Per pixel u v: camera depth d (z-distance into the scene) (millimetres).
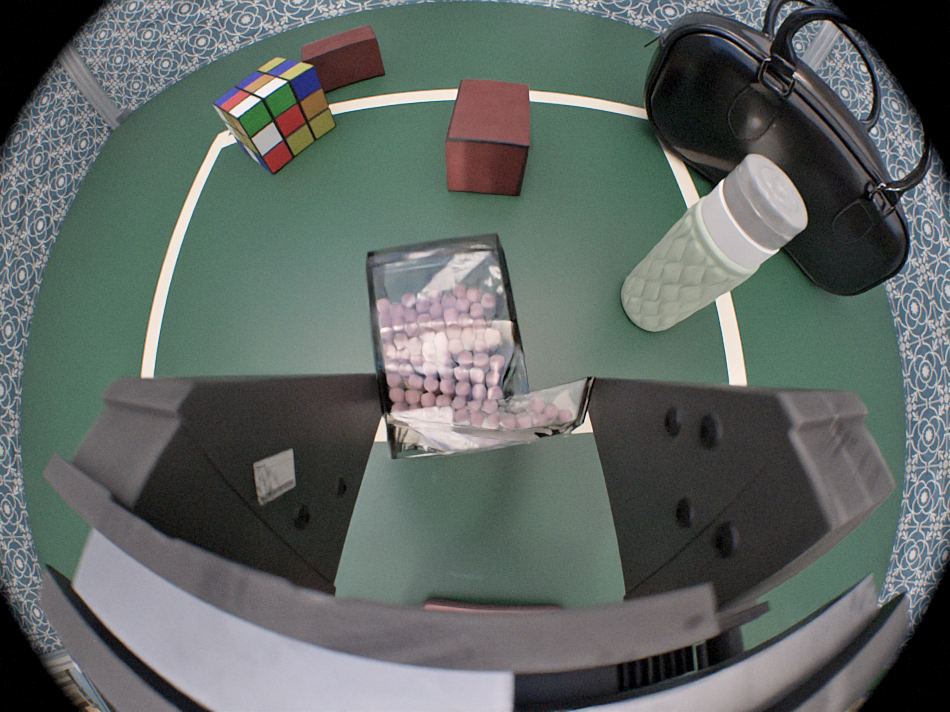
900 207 67
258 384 50
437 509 182
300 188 224
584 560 176
